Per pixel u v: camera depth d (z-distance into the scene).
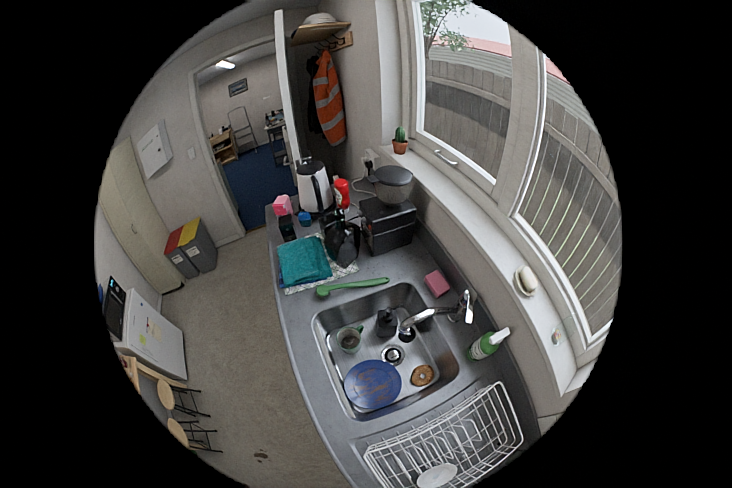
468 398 0.398
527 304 0.355
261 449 0.725
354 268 0.755
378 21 0.400
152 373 0.563
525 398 0.289
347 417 0.421
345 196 0.872
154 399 0.490
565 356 0.214
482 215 0.560
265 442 0.791
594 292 0.658
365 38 0.545
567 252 1.076
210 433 0.668
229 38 0.599
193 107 0.953
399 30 0.449
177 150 1.145
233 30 0.539
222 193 1.723
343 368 0.667
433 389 0.497
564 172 0.897
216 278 1.821
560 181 0.987
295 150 0.991
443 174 0.712
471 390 0.432
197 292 1.697
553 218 1.208
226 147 3.520
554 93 1.554
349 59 0.783
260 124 3.865
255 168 3.365
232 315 1.555
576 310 0.241
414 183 0.757
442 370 0.600
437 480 0.183
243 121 3.600
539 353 0.295
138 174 0.903
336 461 0.302
